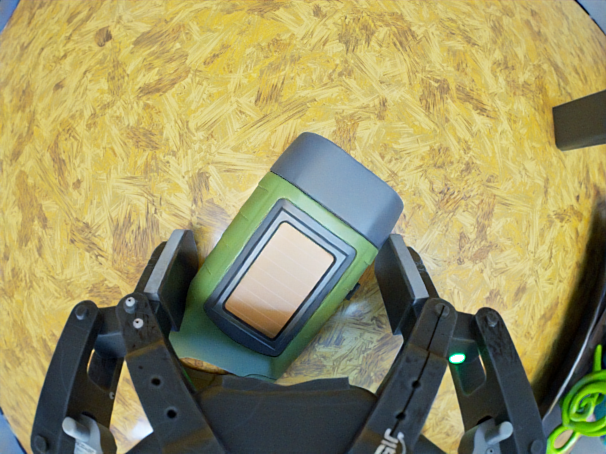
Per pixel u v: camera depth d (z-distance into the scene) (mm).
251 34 120
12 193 112
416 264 102
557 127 130
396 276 97
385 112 126
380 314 130
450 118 128
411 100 126
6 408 111
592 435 74
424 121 127
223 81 120
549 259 137
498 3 128
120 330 63
